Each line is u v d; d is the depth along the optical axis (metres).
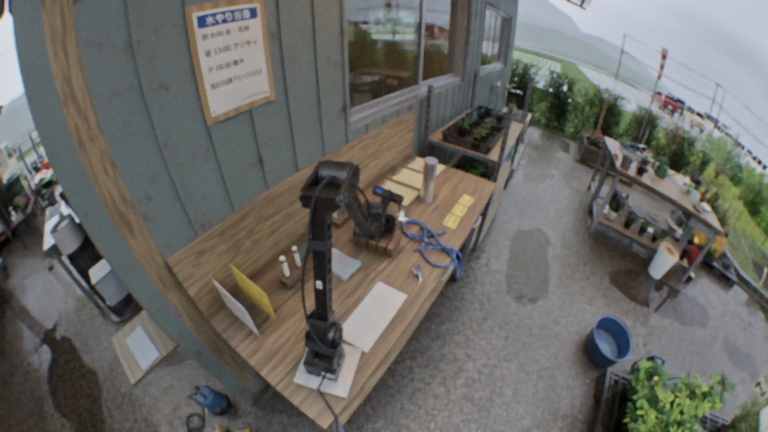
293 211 1.098
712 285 1.685
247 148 0.824
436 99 1.847
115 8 0.310
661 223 2.310
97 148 0.434
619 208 2.189
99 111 0.404
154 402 1.292
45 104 0.277
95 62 0.341
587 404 1.246
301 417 1.359
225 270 0.908
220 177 0.782
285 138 0.938
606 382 1.215
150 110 0.512
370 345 0.842
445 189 1.494
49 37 0.211
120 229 0.555
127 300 1.776
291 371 0.775
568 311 1.805
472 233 1.773
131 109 0.473
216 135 0.706
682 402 0.679
